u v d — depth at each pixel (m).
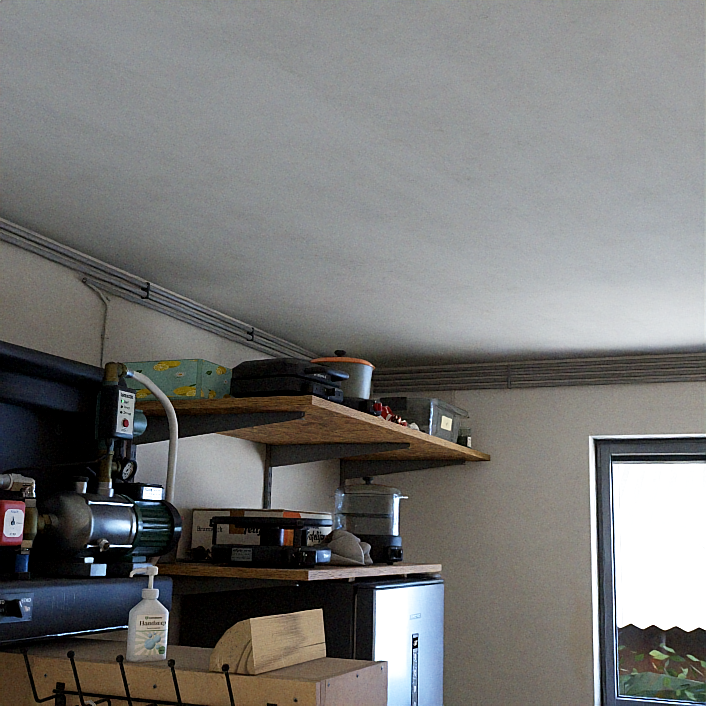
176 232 2.245
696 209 2.004
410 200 1.994
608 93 1.498
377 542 2.756
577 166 1.791
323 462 3.708
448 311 2.954
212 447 2.961
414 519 3.797
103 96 1.552
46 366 2.032
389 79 1.470
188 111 1.600
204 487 2.907
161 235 2.271
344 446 3.173
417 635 2.778
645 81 1.456
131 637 1.705
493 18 1.291
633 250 2.294
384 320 3.098
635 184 1.873
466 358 3.710
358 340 3.423
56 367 2.059
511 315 2.985
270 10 1.286
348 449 3.166
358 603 2.511
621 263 2.403
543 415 3.672
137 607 1.721
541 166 1.796
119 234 2.271
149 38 1.366
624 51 1.369
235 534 2.717
